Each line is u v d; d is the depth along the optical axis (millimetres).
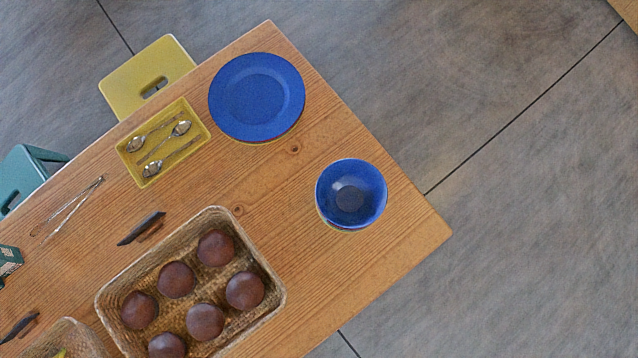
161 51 1181
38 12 1552
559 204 1364
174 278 709
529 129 1426
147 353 737
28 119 1436
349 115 845
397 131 1421
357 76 1468
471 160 1399
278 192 808
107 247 782
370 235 790
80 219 795
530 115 1439
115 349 738
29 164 1103
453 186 1378
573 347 1251
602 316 1273
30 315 734
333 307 760
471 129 1424
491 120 1433
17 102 1453
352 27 1515
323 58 1484
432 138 1416
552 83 1470
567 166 1396
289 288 767
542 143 1414
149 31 1515
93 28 1523
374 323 1278
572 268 1313
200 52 1491
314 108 848
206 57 1486
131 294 711
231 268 770
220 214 798
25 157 1108
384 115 1434
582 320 1272
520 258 1322
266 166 820
